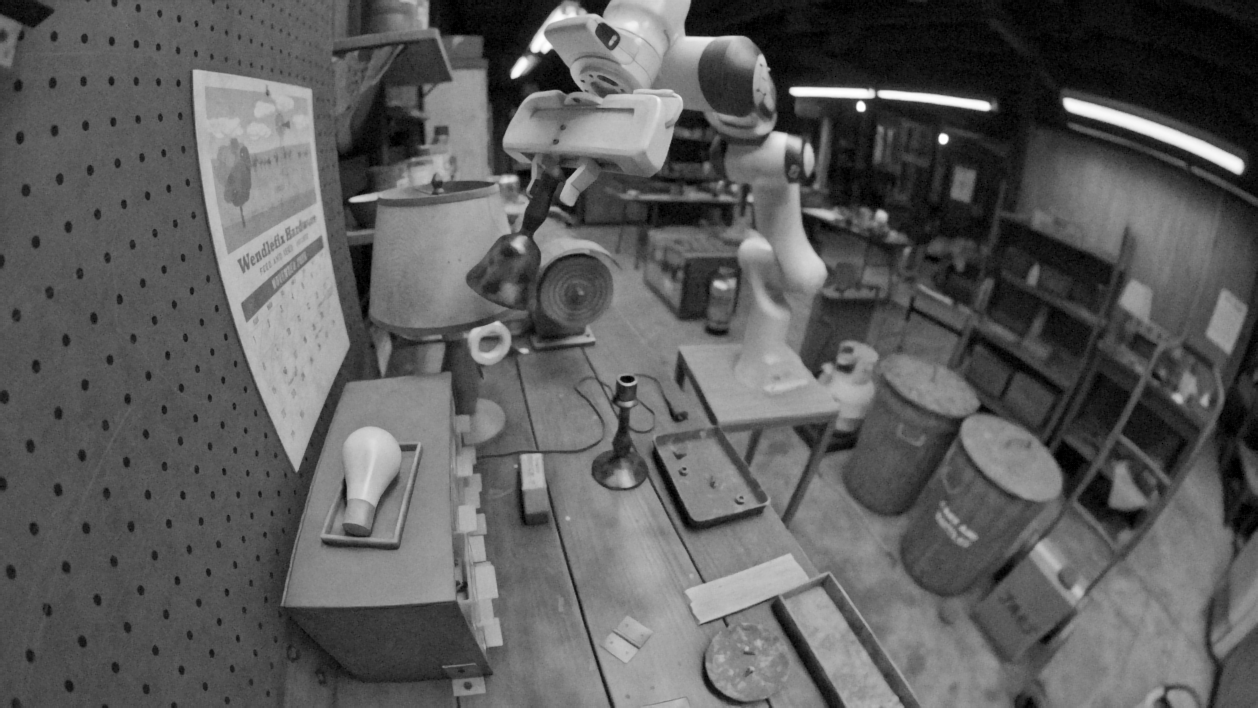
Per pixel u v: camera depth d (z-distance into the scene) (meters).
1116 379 1.070
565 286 0.806
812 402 1.058
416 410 0.480
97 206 0.113
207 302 0.235
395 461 0.354
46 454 0.074
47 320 0.083
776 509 1.623
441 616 0.283
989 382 2.022
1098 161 1.174
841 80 5.140
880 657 0.336
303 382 0.406
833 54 3.960
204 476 0.206
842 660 0.355
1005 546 0.929
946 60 2.589
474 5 3.936
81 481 0.094
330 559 0.287
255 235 0.309
